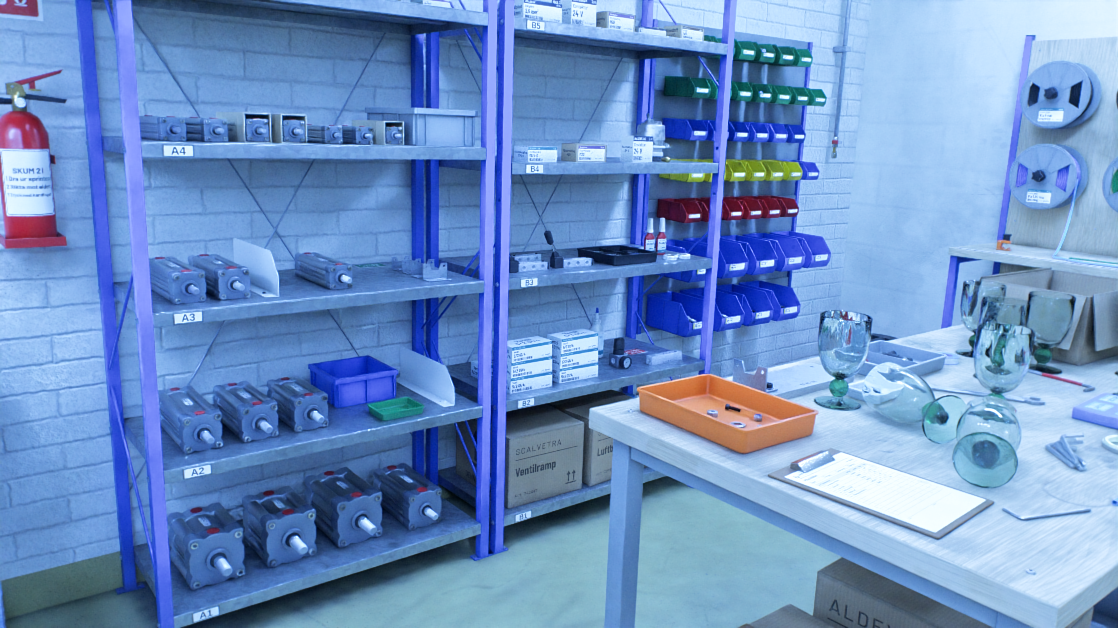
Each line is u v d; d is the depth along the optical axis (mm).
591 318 3374
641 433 1349
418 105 2693
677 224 3568
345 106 2589
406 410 2429
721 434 1288
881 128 4147
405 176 2757
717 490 1282
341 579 2520
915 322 4114
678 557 2721
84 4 2088
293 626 2278
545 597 2462
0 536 2226
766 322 3686
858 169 4267
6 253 2119
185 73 2296
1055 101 3362
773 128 3695
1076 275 2140
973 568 949
